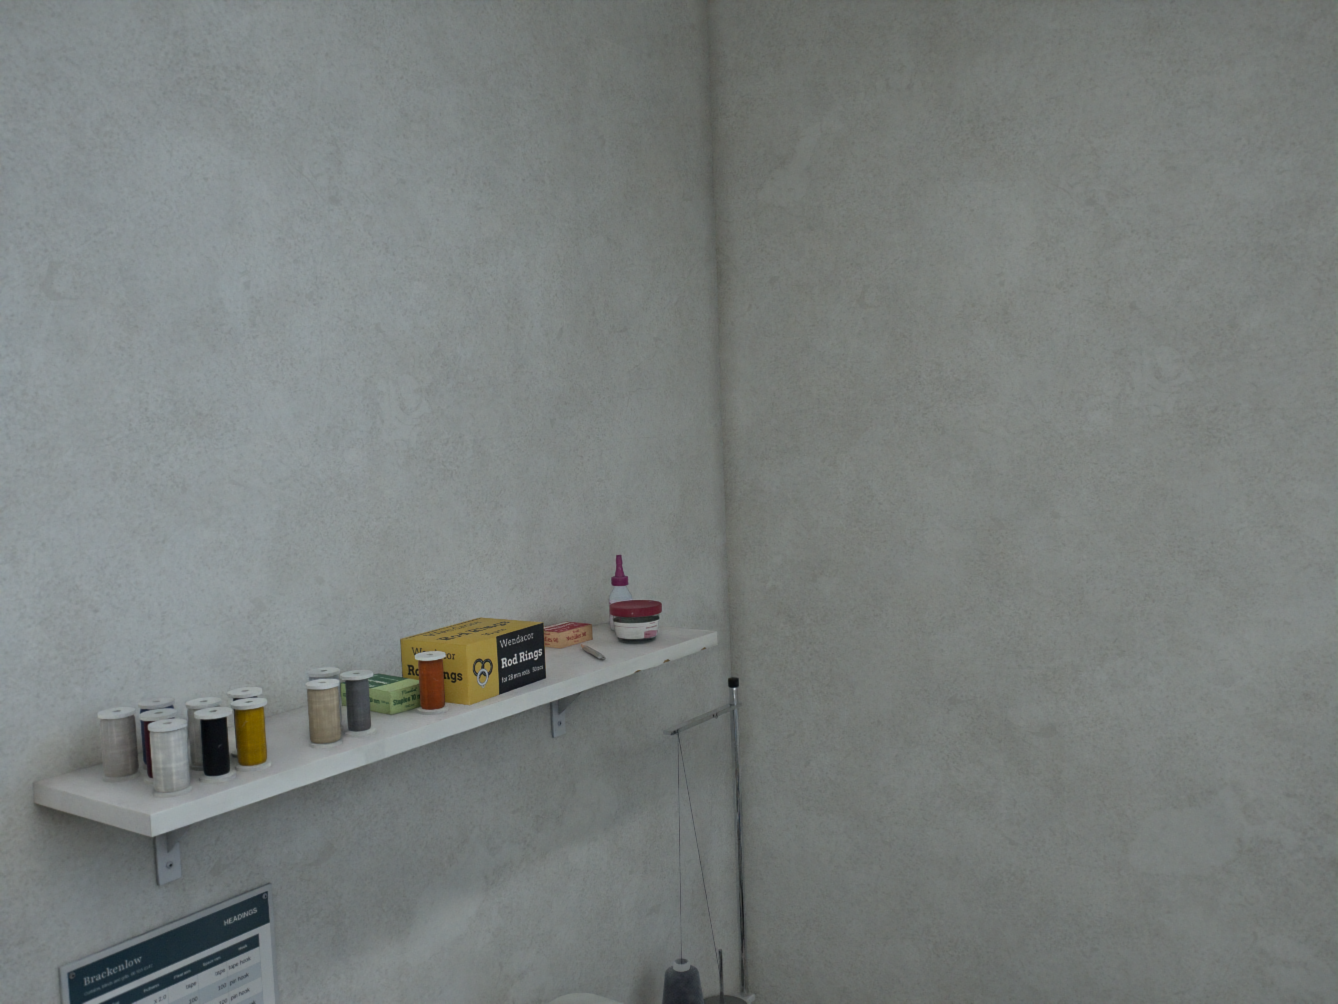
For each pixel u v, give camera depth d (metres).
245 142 1.269
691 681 1.912
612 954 1.769
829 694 1.902
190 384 1.224
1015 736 1.742
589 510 1.712
